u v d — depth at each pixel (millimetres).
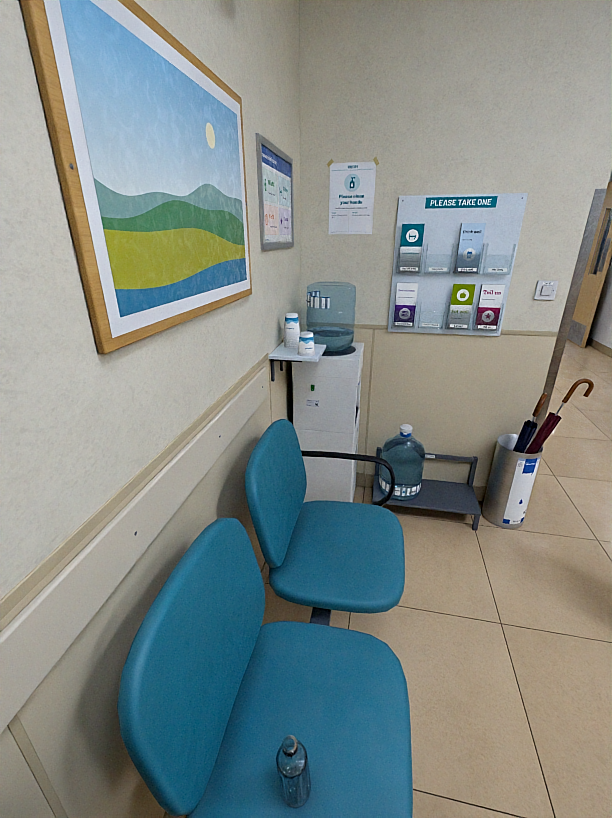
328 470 1993
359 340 2070
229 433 1168
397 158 1718
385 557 1292
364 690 912
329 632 1055
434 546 1955
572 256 1727
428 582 1752
